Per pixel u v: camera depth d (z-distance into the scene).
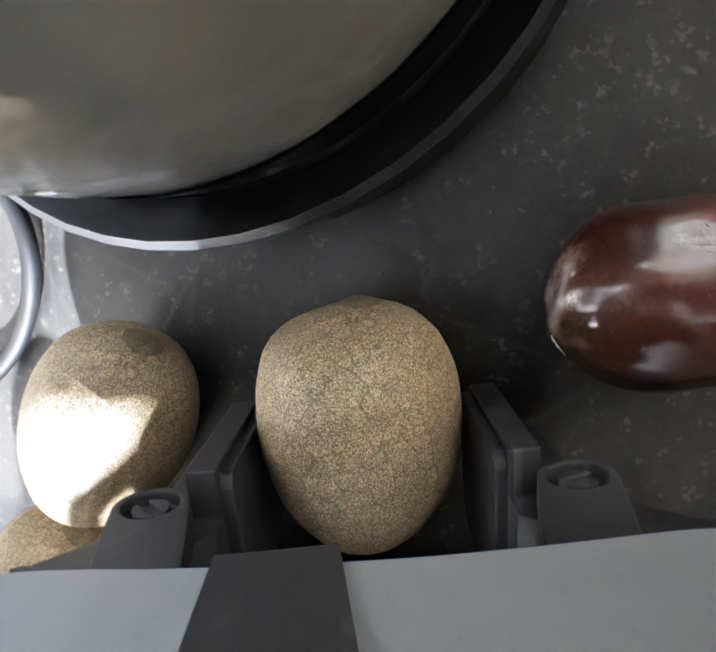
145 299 0.159
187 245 0.127
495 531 0.095
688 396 0.127
